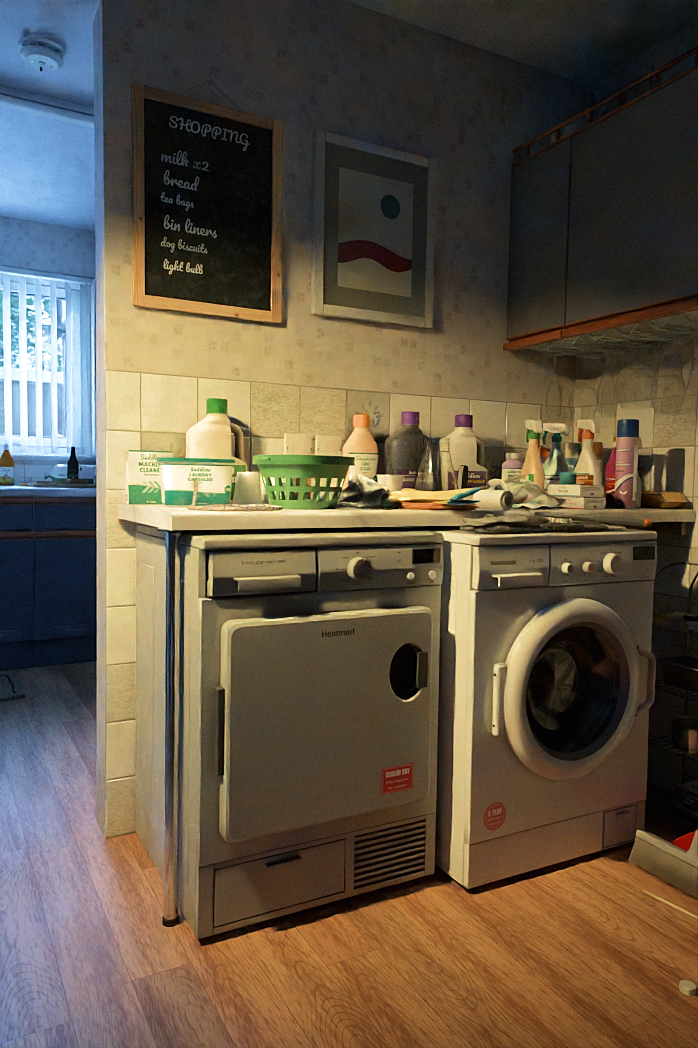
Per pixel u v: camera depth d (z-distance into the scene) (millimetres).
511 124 2586
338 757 1692
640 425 2528
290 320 2248
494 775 1829
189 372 2115
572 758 1897
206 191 2100
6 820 2182
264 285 2194
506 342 2630
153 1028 1373
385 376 2411
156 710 1875
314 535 1680
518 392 2667
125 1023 1385
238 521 1652
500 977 1526
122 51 1987
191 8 2064
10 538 3781
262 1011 1419
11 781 2459
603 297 2237
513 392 2657
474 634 1777
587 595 1940
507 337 2607
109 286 2003
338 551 1698
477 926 1697
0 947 1601
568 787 1946
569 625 1863
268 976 1517
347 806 1710
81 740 2845
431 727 1851
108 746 2063
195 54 2075
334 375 2326
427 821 1864
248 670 1579
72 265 4381
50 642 3938
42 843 2049
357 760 1715
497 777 1834
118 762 2078
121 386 2025
